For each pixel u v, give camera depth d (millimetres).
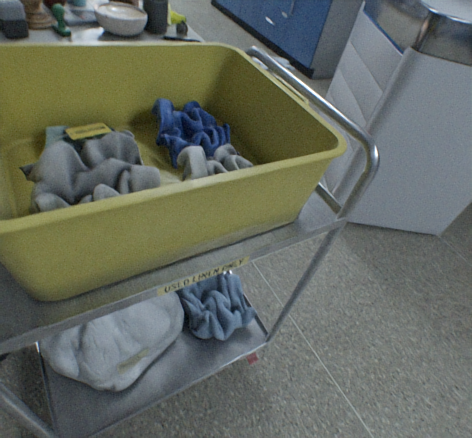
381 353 1279
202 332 948
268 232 574
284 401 1085
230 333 981
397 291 1513
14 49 502
